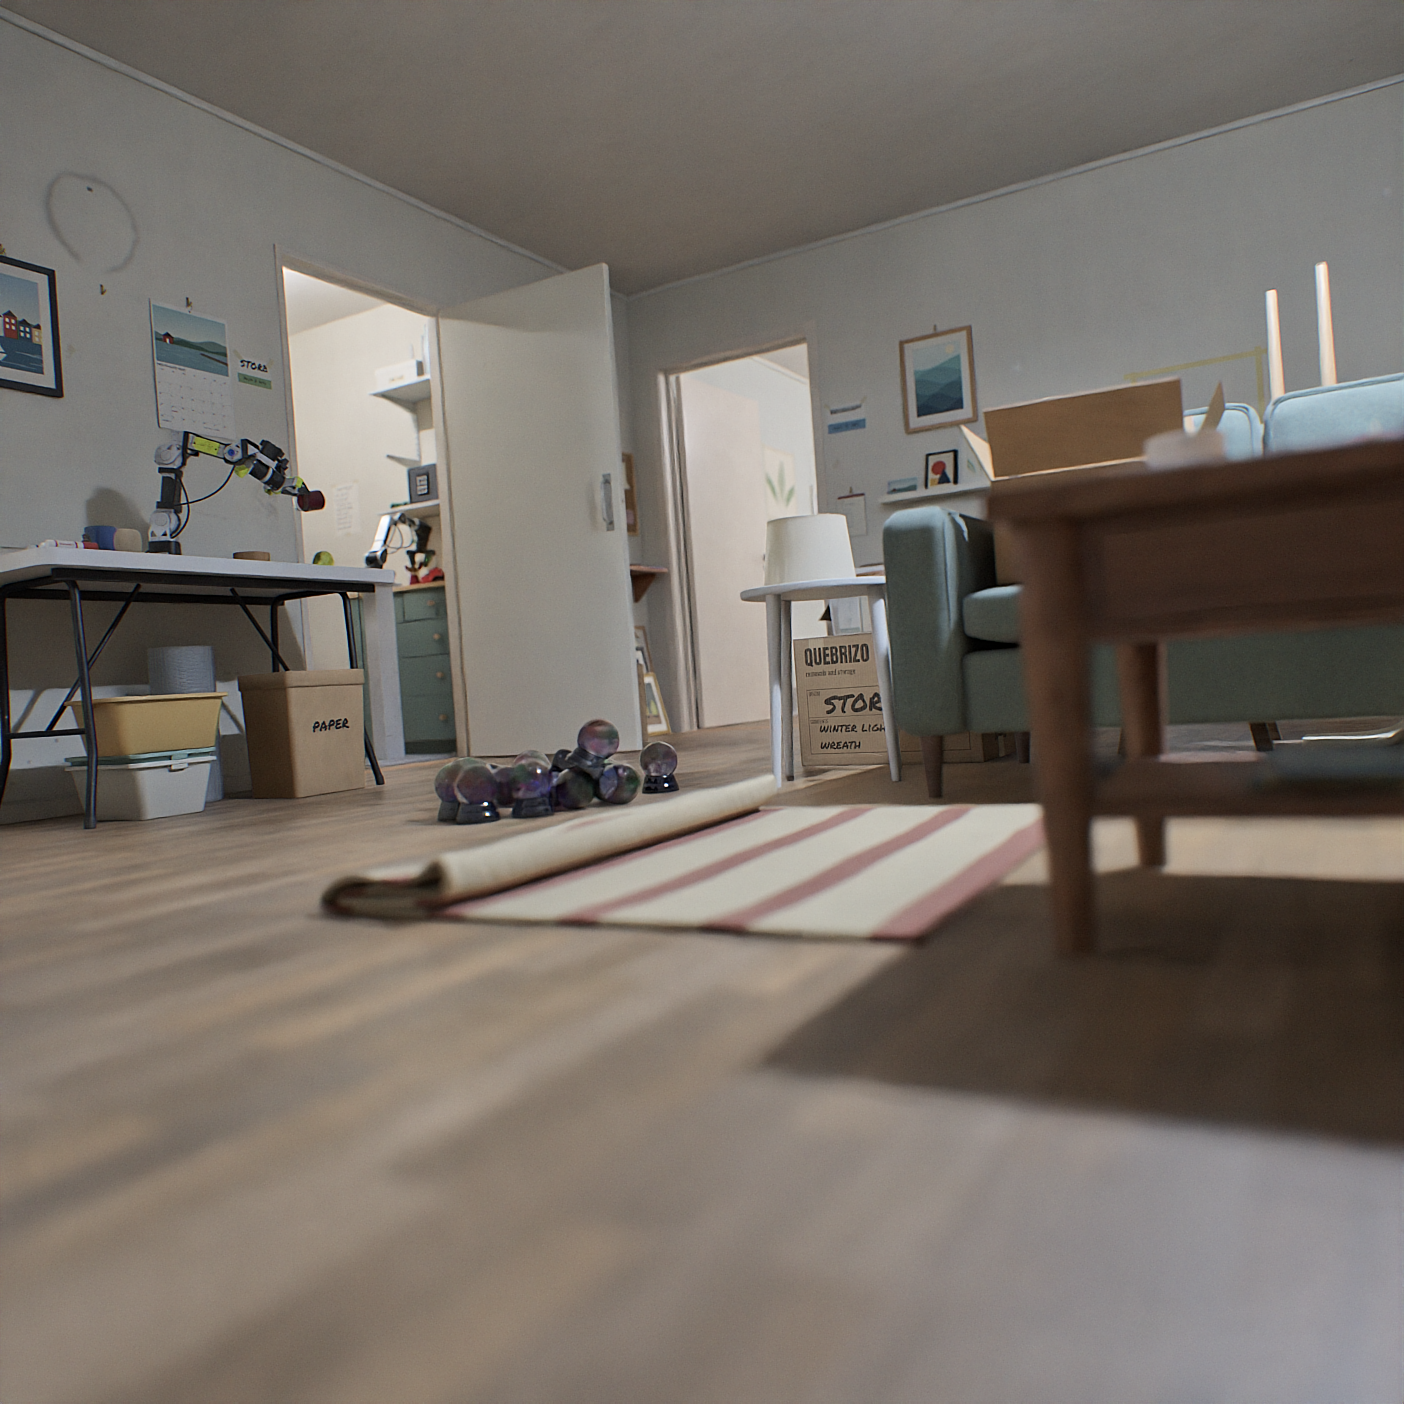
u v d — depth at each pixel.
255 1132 0.733
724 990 0.990
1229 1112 0.656
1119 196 5.006
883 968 1.026
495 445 4.911
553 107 4.245
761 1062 0.798
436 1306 0.507
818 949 1.113
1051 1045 0.791
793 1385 0.432
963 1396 0.419
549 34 3.773
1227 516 0.945
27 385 3.426
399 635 5.672
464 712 5.104
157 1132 0.745
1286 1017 0.815
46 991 1.167
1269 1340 0.439
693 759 3.991
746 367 7.618
